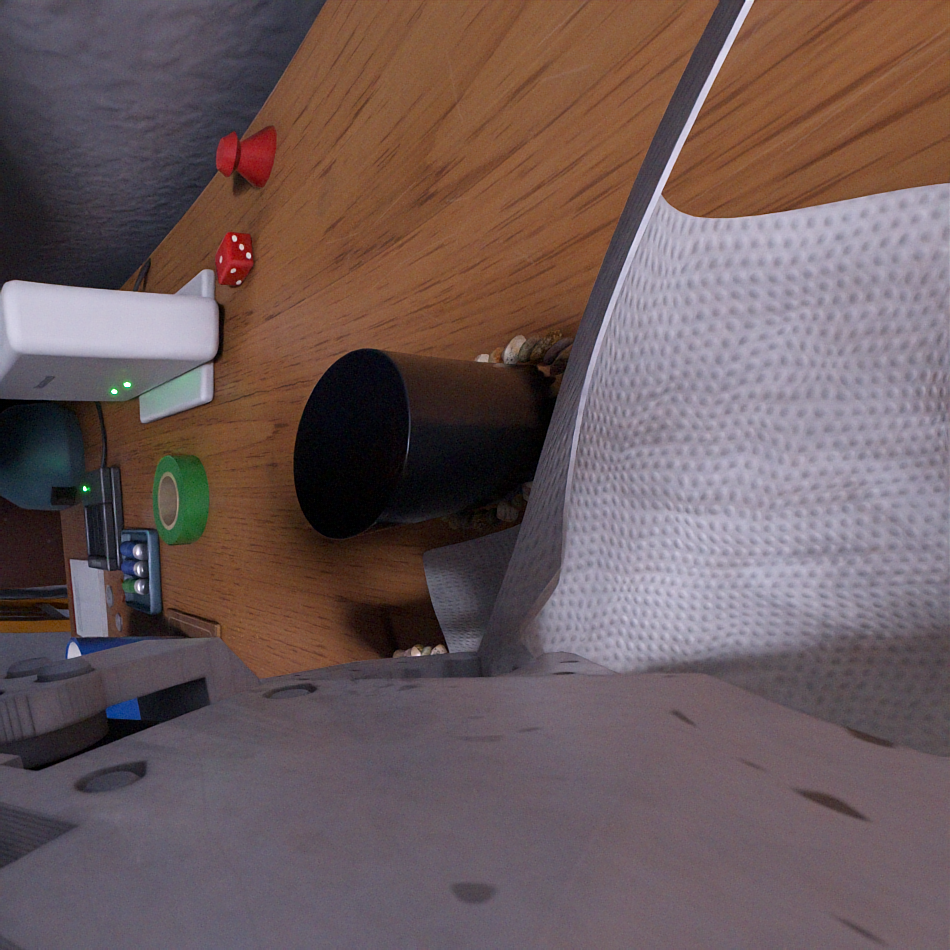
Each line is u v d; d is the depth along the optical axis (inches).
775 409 4.65
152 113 13.98
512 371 5.91
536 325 7.89
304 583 12.76
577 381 3.07
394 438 5.38
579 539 4.24
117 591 25.25
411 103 9.57
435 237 9.09
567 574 4.21
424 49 9.48
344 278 10.67
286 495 12.95
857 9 6.57
